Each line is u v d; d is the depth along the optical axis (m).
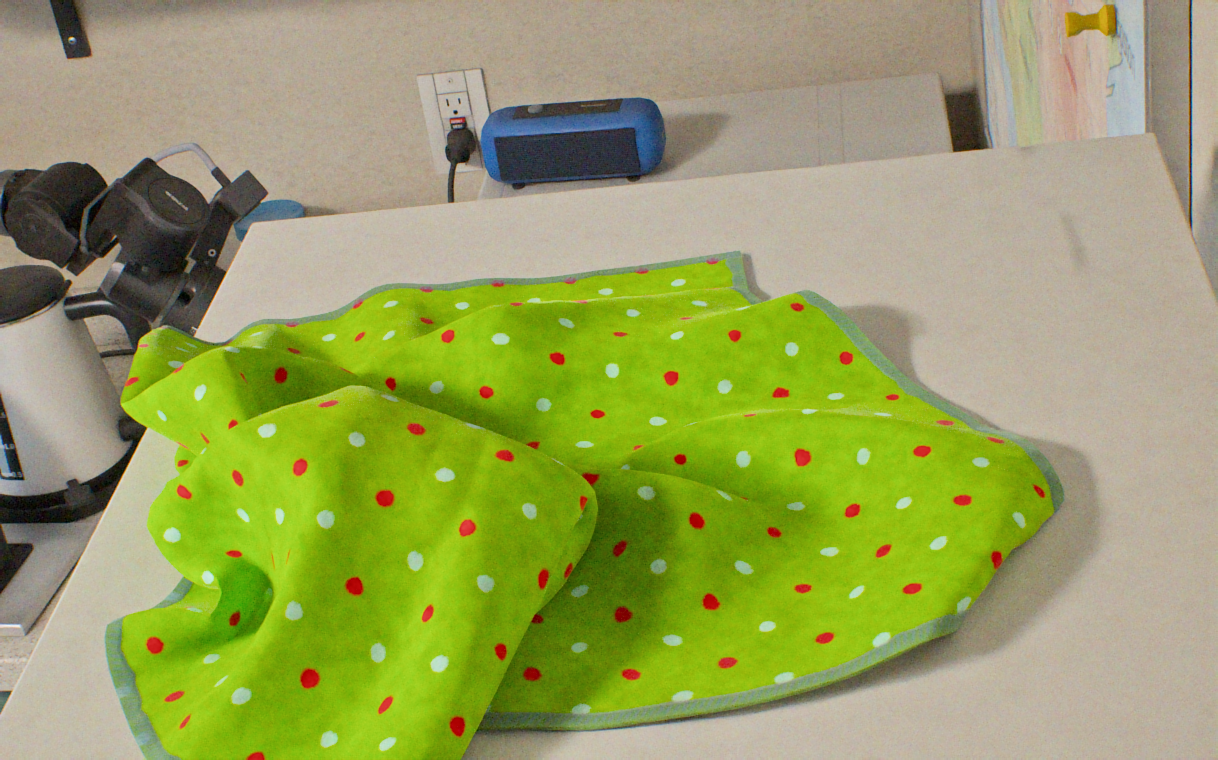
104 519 0.512
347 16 2.118
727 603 0.440
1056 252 0.560
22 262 2.301
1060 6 0.958
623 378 0.519
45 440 1.972
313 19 2.123
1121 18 0.733
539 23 2.106
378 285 0.604
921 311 0.542
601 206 0.628
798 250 0.583
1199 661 0.404
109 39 2.152
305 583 0.423
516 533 0.429
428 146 2.188
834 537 0.457
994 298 0.543
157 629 0.450
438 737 0.401
